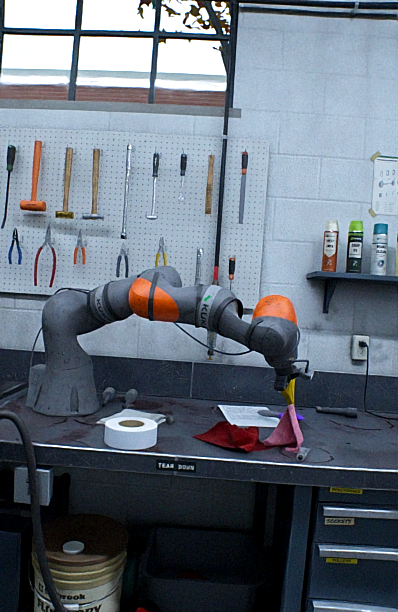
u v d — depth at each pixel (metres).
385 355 2.090
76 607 1.252
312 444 1.431
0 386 1.986
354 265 1.944
